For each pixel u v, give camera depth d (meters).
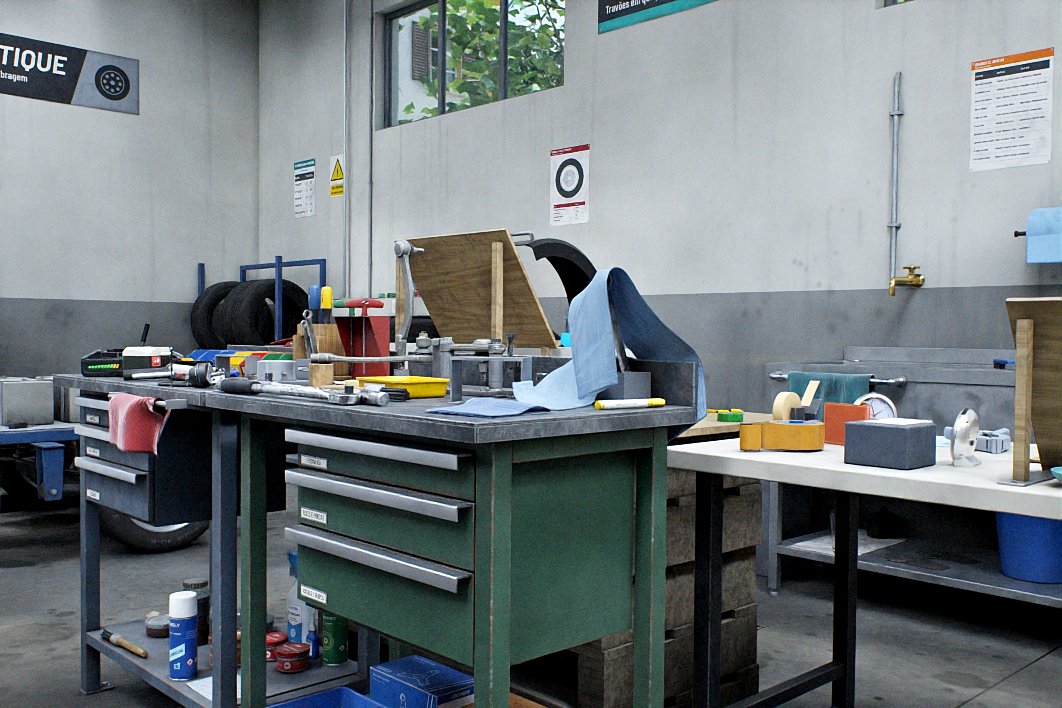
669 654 2.311
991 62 3.742
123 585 3.867
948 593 3.871
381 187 6.636
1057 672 2.974
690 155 4.772
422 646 1.603
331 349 2.503
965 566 3.471
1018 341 1.546
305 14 7.305
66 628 3.309
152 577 3.995
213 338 7.334
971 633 3.355
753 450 1.923
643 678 1.754
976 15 3.781
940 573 3.365
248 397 1.892
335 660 2.457
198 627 2.602
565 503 1.642
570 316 1.775
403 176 6.455
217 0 7.571
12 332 6.646
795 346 4.370
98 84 6.979
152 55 7.240
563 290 5.408
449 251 2.594
